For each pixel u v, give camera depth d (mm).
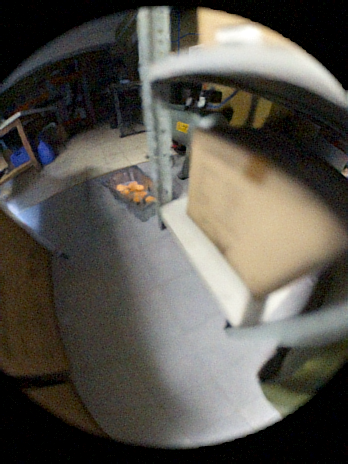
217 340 380
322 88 55
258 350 334
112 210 776
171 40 605
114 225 705
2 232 279
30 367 133
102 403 209
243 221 312
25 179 1236
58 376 242
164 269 556
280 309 417
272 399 134
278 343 333
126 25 673
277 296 353
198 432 129
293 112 509
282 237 225
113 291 496
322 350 136
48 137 1703
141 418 184
